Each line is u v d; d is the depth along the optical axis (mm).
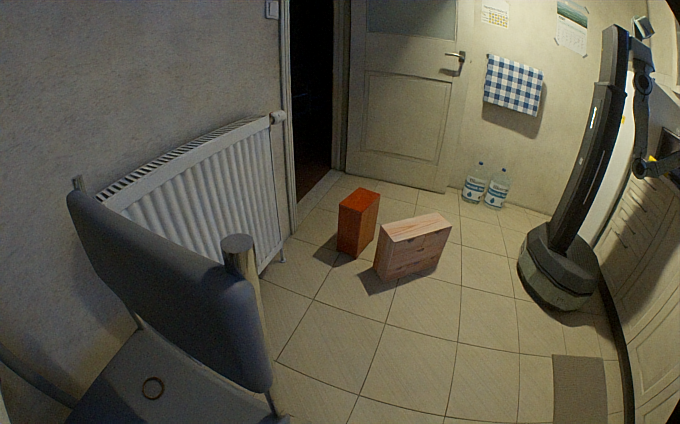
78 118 316
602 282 855
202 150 582
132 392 288
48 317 284
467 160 1747
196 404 303
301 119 3646
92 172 385
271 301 1055
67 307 340
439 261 1245
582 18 647
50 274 301
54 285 310
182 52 506
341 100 1782
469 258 1250
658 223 382
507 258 1226
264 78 860
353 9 1322
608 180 861
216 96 679
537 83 1116
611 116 465
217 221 706
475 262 1221
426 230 1048
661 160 293
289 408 668
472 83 1425
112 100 381
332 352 857
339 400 696
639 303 425
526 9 899
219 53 623
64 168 315
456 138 1557
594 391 408
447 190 1887
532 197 1604
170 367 353
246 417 299
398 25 1299
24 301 225
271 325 953
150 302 197
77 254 372
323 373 785
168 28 432
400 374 765
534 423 453
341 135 1956
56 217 313
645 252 467
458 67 1289
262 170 860
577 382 497
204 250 682
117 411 244
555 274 824
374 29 1374
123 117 423
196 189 604
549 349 700
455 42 1206
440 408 627
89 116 340
